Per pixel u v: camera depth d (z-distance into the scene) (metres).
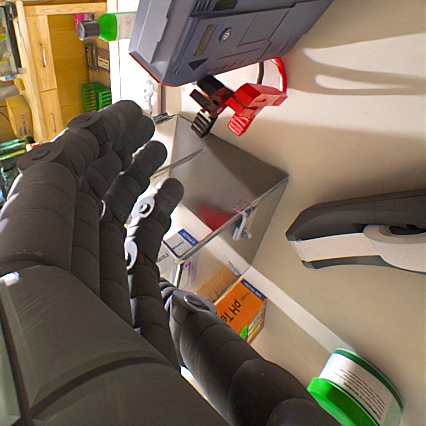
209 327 0.083
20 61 1.586
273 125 0.320
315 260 0.263
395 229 0.223
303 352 0.380
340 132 0.265
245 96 0.210
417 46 0.211
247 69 0.328
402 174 0.238
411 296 0.261
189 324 0.087
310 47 0.266
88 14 1.935
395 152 0.237
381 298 0.281
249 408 0.061
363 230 0.238
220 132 0.392
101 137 0.082
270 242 0.371
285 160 0.319
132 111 0.088
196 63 0.189
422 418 0.286
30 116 1.738
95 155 0.079
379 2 0.221
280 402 0.059
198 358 0.078
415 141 0.226
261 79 0.301
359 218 0.242
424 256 0.196
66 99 2.308
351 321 0.312
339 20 0.243
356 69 0.242
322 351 0.355
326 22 0.251
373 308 0.290
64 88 2.260
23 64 1.550
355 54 0.240
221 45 0.184
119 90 0.609
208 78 0.206
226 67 0.221
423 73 0.212
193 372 0.080
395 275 0.265
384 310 0.282
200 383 0.077
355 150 0.259
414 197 0.217
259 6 0.181
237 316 0.382
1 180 1.738
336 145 0.271
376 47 0.228
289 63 0.286
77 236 0.066
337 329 0.329
